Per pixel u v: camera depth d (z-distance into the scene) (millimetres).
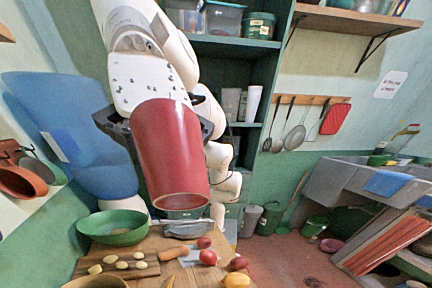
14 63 526
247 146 1186
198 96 223
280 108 1116
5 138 424
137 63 181
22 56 574
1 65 471
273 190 1692
